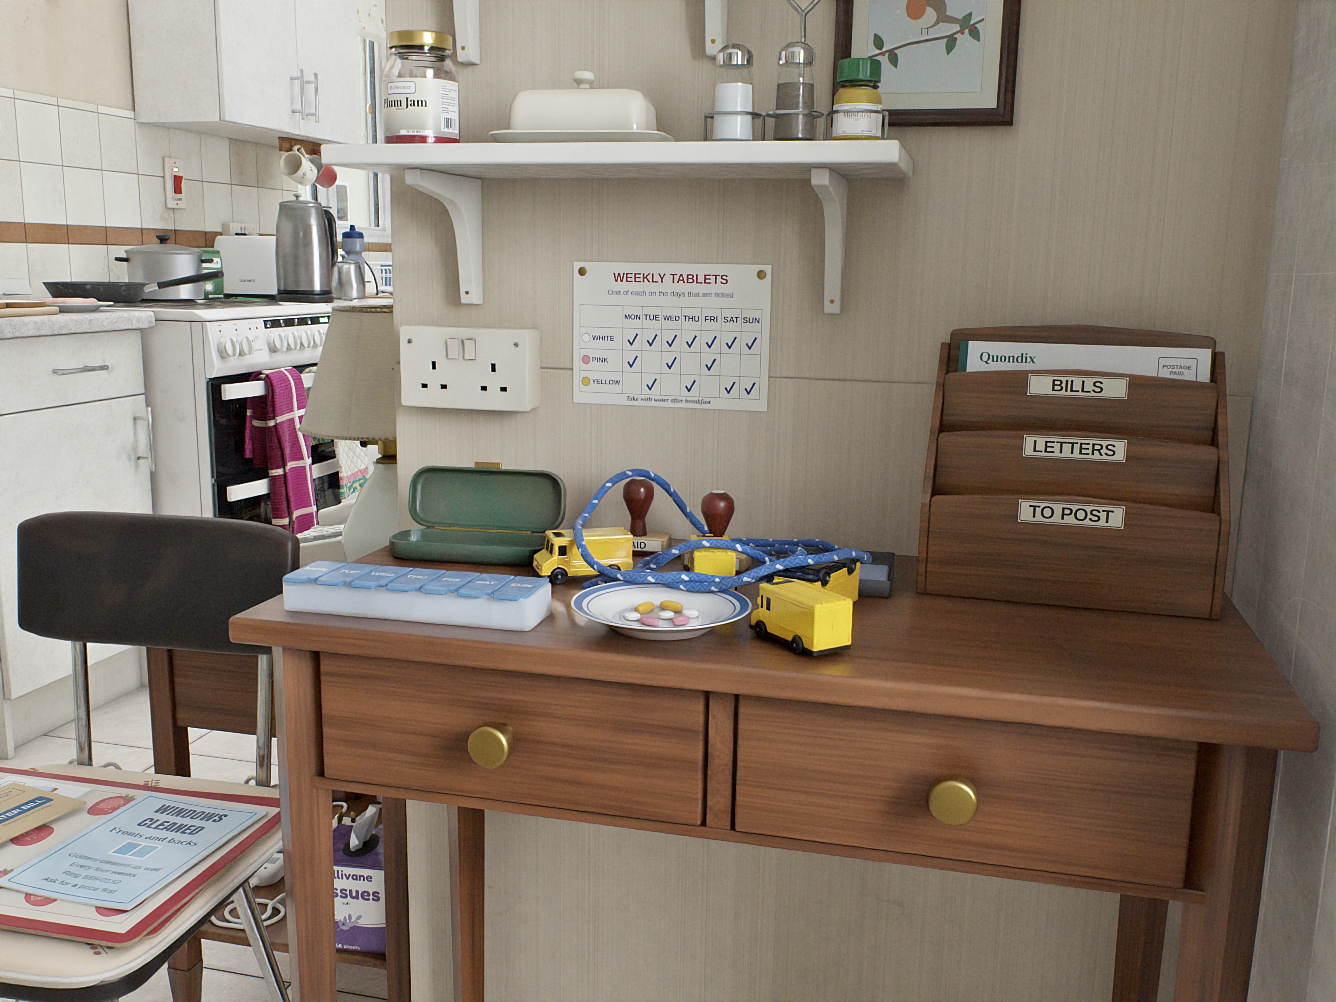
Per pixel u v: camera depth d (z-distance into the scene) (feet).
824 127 3.609
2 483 8.346
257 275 12.347
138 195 11.695
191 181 12.447
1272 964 3.145
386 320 5.001
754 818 3.050
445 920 4.877
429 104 3.786
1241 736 2.654
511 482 4.073
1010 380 3.686
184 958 5.547
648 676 2.973
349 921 5.384
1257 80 3.634
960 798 2.794
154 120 11.541
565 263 4.261
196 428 9.734
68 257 10.860
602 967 4.739
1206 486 3.450
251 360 10.061
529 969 4.822
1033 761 2.850
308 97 12.688
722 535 3.683
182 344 9.620
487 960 4.863
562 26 4.113
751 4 3.950
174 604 4.549
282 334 10.329
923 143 3.898
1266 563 3.495
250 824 4.160
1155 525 3.370
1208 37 3.645
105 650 9.451
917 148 3.905
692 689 2.959
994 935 4.322
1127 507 3.382
